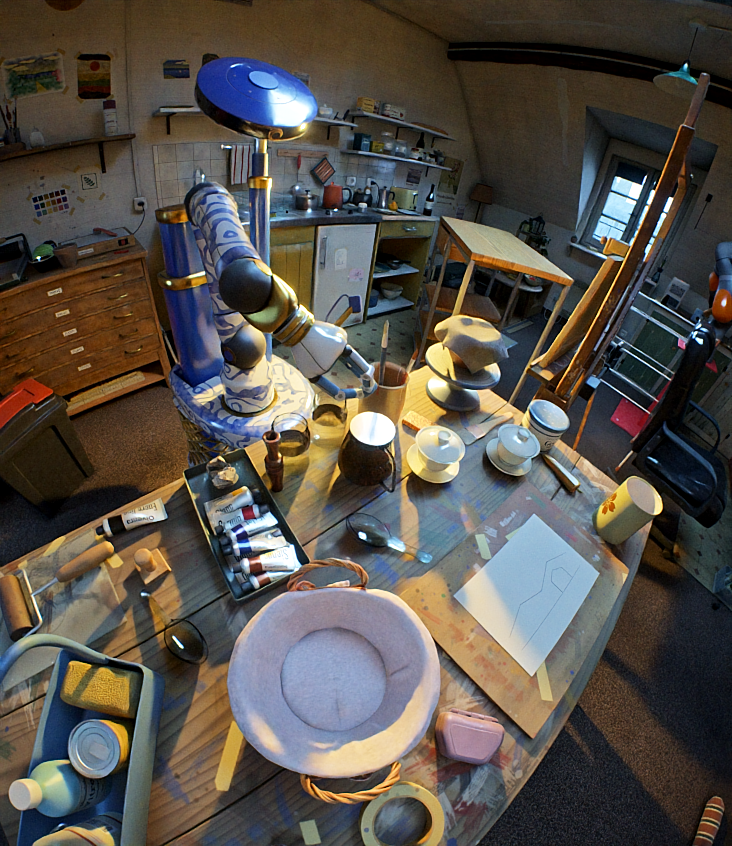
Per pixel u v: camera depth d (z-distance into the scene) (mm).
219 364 949
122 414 1631
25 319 1051
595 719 841
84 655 248
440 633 438
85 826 143
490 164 2957
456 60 1983
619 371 2781
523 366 2603
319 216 1809
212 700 334
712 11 446
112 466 1382
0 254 1029
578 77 1504
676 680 914
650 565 1350
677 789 583
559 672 396
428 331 2116
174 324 796
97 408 1631
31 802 119
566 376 853
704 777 586
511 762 308
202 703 329
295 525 550
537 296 3594
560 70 1542
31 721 238
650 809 554
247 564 446
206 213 434
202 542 498
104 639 353
